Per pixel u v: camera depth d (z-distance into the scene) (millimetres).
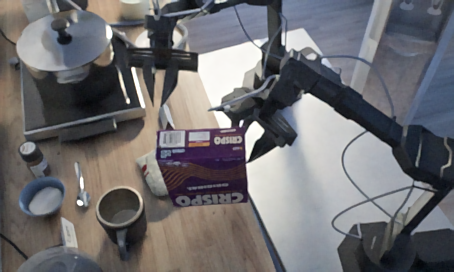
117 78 1249
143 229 995
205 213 1049
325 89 790
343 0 3046
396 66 2064
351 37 2814
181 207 1059
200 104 1259
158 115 1234
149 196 1077
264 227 1239
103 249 996
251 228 1026
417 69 2054
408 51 1987
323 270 1152
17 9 1520
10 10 1517
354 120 808
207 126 1210
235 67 1611
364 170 1340
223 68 1608
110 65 1181
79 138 1143
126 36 1436
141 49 935
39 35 1135
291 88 783
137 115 1202
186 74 1332
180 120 1223
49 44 1113
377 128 802
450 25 1872
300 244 1195
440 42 1933
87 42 1124
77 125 1164
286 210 1257
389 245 1044
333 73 817
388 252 1030
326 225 1229
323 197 1283
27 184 1032
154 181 1055
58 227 1028
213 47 2760
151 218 1041
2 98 1271
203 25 2888
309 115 1472
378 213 1252
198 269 967
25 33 1155
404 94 2180
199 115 1234
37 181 1044
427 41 1949
